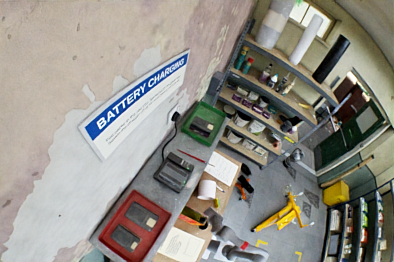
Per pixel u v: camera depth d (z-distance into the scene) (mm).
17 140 100
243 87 1843
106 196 437
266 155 2343
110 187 439
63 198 226
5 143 81
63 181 215
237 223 1714
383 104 738
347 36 726
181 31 345
